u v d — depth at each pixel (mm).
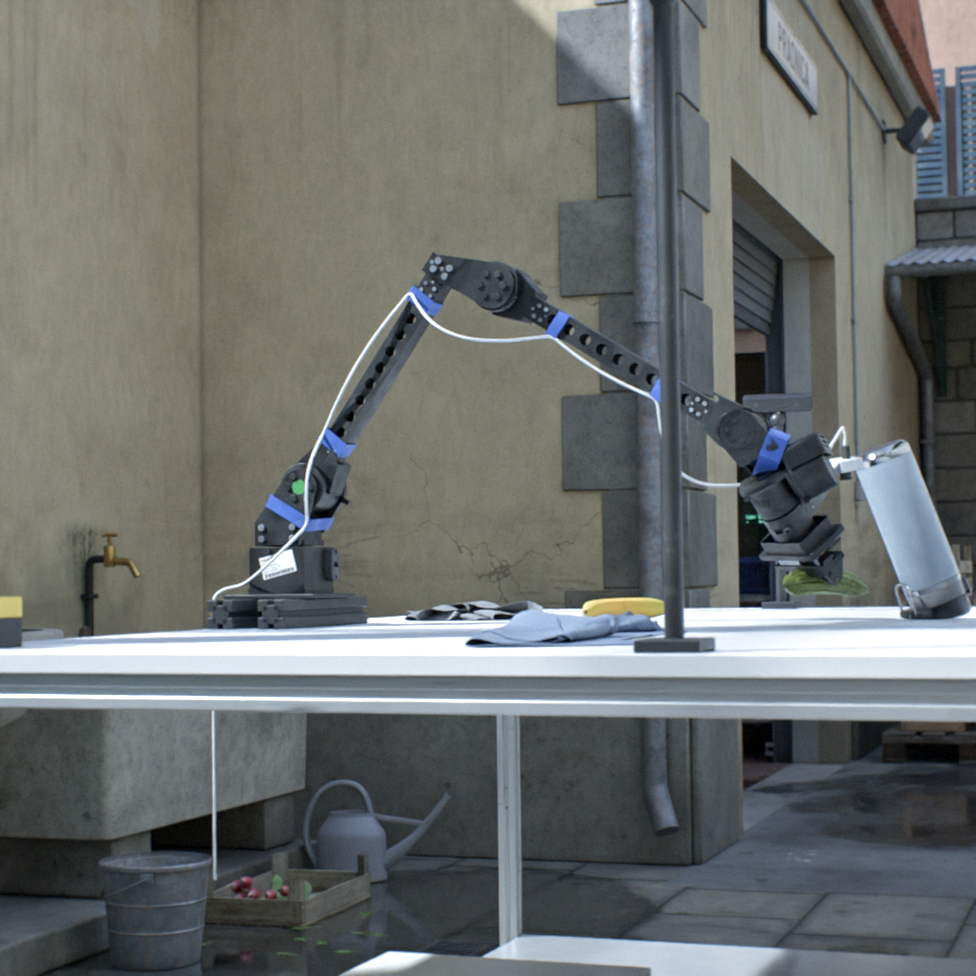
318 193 6562
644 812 6083
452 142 6410
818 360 9195
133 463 6220
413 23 6472
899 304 10855
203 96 6718
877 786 8160
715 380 6577
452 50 6423
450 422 6375
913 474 2643
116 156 6171
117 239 6162
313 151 6573
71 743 4911
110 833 4886
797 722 9163
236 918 5132
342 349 6511
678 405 1732
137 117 6307
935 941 4772
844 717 1644
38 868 5014
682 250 6130
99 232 6057
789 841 6553
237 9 6687
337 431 2750
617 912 5237
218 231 6679
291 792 5968
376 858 5801
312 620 2689
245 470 6612
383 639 2159
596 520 6201
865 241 10207
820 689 1652
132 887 4537
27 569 5618
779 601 3524
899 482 2635
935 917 5098
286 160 6605
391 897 5530
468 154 6390
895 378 11259
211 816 5853
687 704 1692
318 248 6554
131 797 4975
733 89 7003
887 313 10993
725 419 2518
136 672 1873
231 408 6638
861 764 9079
